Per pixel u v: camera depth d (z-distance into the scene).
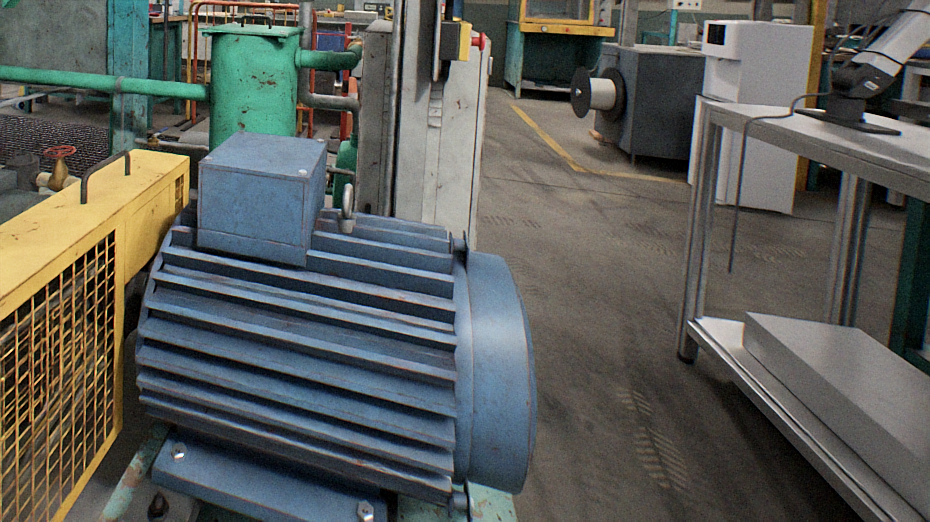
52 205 0.654
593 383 1.308
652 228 2.241
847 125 1.115
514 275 1.810
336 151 3.104
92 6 1.992
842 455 0.969
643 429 1.172
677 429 1.176
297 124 3.778
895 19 4.216
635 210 2.432
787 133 1.087
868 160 0.910
